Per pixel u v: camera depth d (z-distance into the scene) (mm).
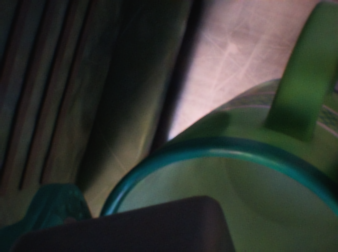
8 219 254
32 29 223
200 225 72
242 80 353
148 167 167
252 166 271
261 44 350
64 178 309
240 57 353
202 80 358
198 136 167
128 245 72
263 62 350
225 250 72
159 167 166
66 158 303
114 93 338
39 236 81
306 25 170
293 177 152
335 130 190
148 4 332
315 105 161
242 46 352
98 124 341
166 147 168
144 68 334
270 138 162
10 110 226
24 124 242
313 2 343
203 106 358
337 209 149
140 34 334
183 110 361
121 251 71
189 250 67
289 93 162
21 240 82
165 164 165
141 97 335
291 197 268
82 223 81
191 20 358
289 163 151
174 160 163
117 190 173
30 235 82
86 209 188
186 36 359
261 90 224
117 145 339
